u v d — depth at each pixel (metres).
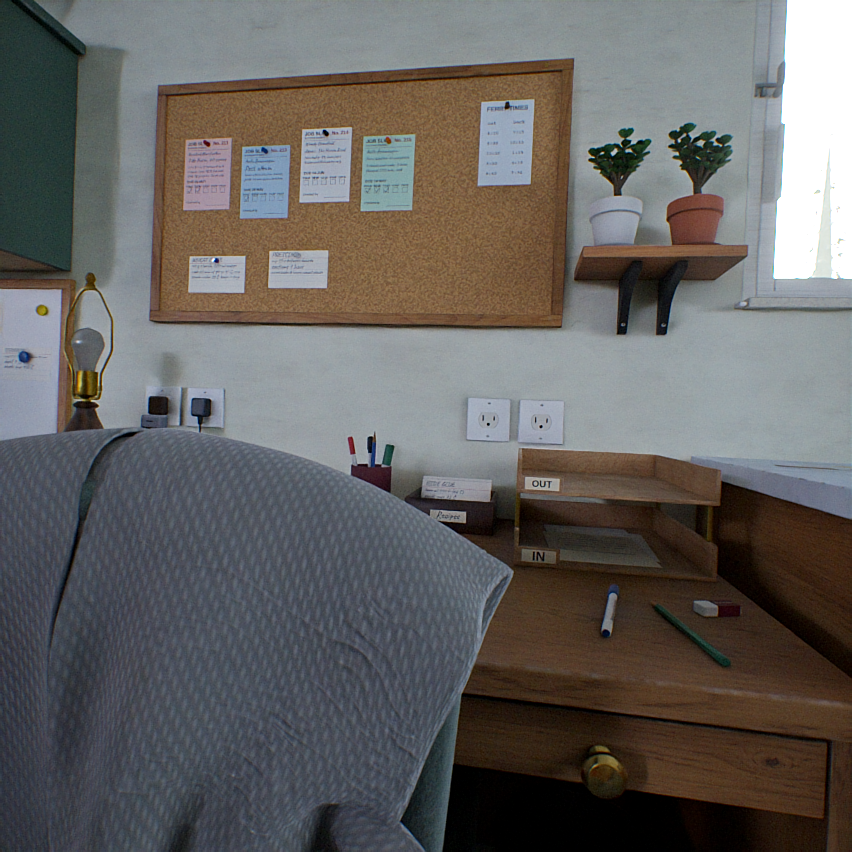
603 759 0.415
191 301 1.168
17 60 1.081
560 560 0.742
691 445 1.016
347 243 1.109
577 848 0.944
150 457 0.335
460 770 0.738
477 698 0.460
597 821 0.933
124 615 0.314
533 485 0.723
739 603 0.607
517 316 1.047
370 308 1.102
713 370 1.009
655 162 1.024
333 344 1.131
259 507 0.314
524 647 0.464
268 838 0.290
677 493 0.757
